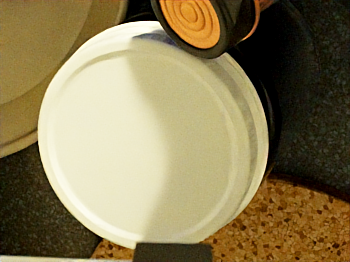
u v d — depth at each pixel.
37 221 0.503
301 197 0.445
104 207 0.342
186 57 0.316
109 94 0.330
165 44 0.318
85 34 0.457
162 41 0.318
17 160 0.496
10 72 0.477
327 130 0.444
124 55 0.324
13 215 0.506
